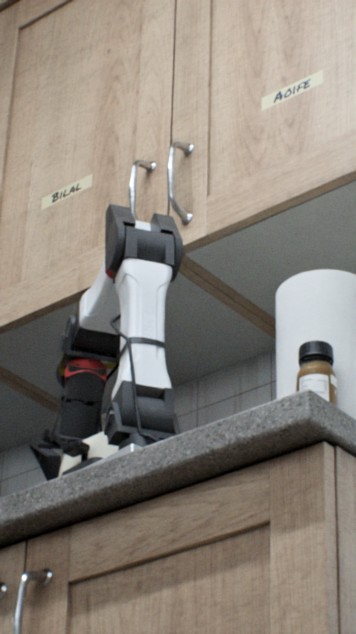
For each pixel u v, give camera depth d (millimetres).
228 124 2401
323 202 2235
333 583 1574
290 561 1608
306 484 1638
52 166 2648
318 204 2240
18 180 2694
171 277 2129
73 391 2333
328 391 1723
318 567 1581
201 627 1656
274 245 2328
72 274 2474
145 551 1745
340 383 1785
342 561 1598
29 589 1838
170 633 1680
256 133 2350
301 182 2231
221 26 2517
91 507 1806
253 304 2465
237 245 2330
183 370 2642
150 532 1753
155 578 1729
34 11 2883
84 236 2510
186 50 2535
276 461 1678
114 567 1765
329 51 2324
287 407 1646
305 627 1559
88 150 2602
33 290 2521
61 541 1838
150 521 1760
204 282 2415
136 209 2441
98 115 2626
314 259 2357
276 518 1644
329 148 2224
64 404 2346
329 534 1598
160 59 2569
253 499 1676
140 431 1920
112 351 2344
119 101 2605
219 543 1691
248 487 1688
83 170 2587
